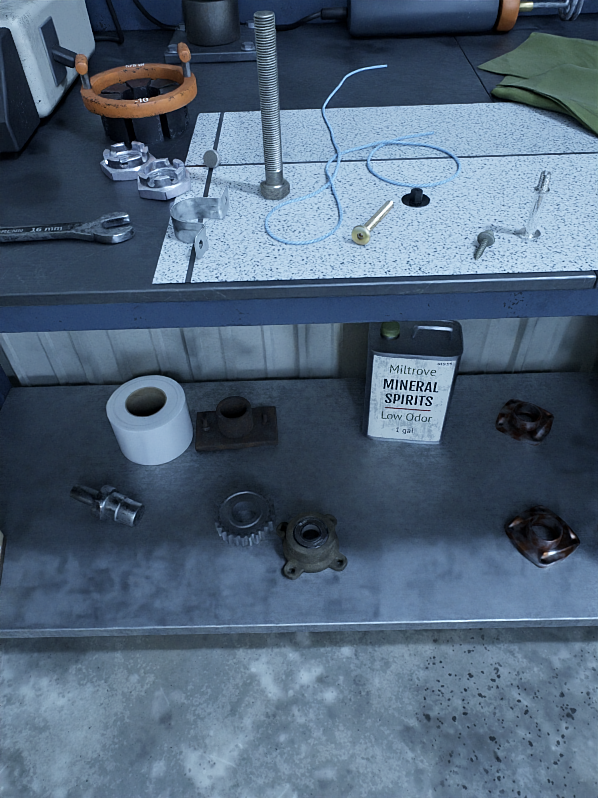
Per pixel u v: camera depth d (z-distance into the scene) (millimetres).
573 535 1063
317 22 881
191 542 1089
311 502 1141
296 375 1459
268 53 443
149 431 1140
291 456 1219
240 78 736
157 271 453
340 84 705
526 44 770
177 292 441
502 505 1123
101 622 992
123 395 1204
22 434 1282
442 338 1093
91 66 783
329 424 1275
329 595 1012
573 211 495
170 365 1439
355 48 801
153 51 818
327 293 443
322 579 1032
